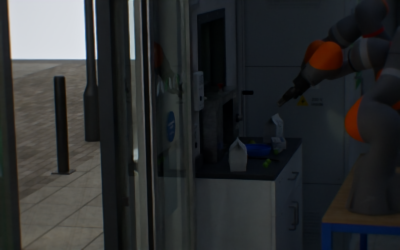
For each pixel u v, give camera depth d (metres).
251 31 5.681
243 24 5.661
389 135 3.987
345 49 5.573
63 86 8.968
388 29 7.012
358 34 5.012
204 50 5.366
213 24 5.330
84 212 7.672
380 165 4.022
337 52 4.360
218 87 5.322
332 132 5.669
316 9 5.574
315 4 5.571
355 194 4.092
